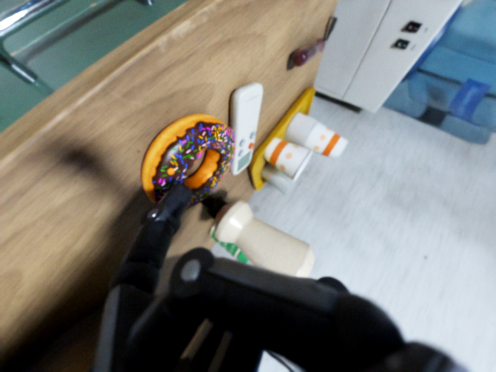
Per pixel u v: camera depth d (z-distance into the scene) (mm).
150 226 84
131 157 122
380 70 440
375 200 476
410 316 365
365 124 582
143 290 64
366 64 449
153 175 120
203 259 58
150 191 129
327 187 506
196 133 125
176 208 100
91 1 181
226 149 169
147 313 50
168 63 108
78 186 103
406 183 486
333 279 71
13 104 113
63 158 89
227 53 143
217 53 134
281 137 413
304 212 483
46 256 108
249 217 223
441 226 431
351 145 555
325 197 494
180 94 128
